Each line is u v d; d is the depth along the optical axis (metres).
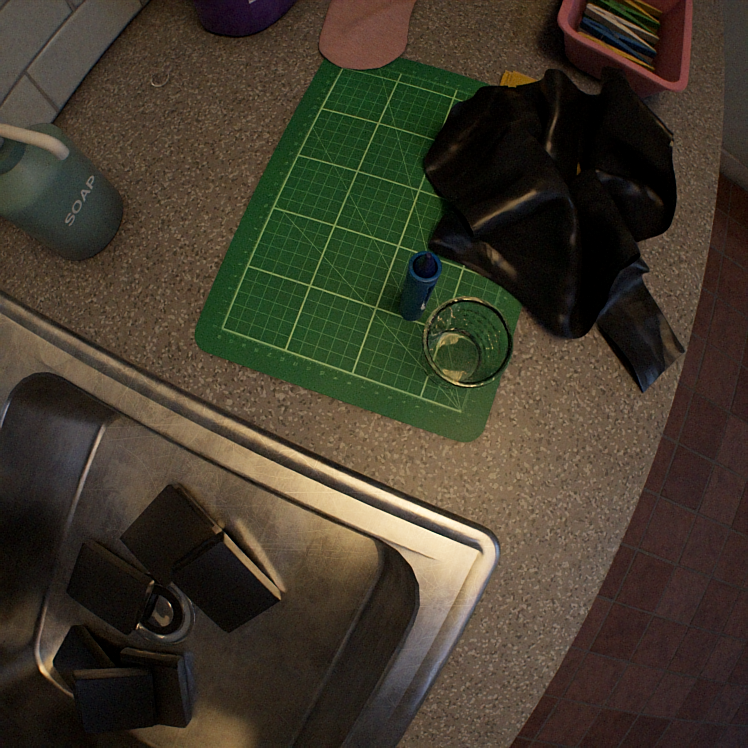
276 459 0.366
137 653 0.492
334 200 0.390
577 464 0.371
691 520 1.255
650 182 0.360
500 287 0.383
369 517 0.363
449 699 0.348
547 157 0.314
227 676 0.507
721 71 0.423
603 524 0.365
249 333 0.377
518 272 0.372
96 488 0.530
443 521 0.361
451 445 0.372
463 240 0.374
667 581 1.234
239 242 0.385
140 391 0.371
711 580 1.232
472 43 0.415
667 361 0.379
